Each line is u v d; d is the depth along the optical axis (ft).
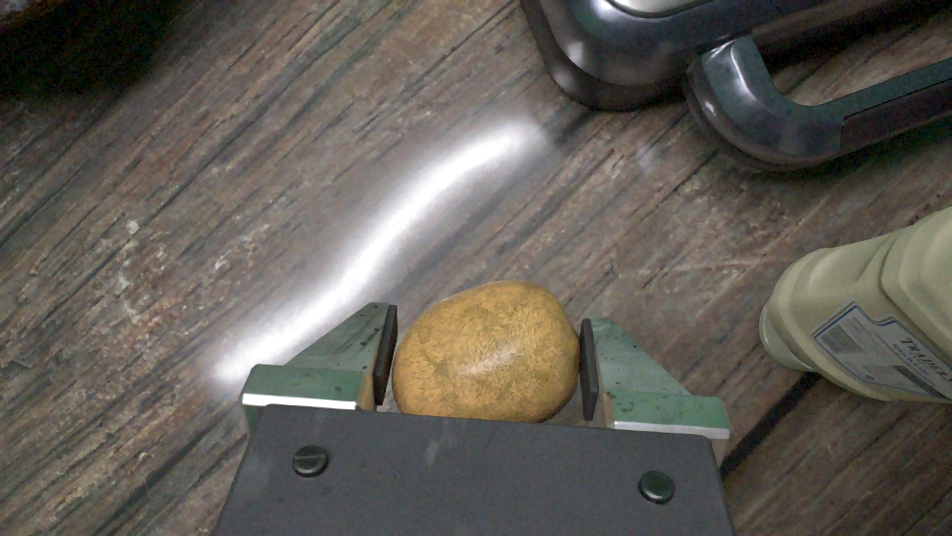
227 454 1.008
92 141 1.064
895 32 1.106
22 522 0.991
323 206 1.056
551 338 0.504
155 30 1.088
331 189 1.059
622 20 0.835
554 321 0.517
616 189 1.066
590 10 0.843
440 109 1.078
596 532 0.351
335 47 1.088
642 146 1.075
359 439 0.394
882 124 0.877
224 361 1.025
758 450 1.020
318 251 1.047
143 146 1.064
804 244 1.060
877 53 1.101
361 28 1.092
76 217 1.048
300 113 1.074
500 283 0.553
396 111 1.076
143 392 1.017
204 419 1.014
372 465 0.380
